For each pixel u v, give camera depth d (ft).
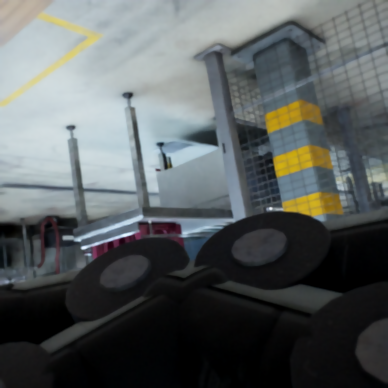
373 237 0.173
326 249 0.174
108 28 6.121
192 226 9.305
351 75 8.890
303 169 6.685
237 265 0.182
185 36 6.611
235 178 6.730
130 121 7.959
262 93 7.156
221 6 6.053
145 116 9.208
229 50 7.146
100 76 7.340
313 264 0.169
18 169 11.100
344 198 24.025
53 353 0.169
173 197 10.446
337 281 0.169
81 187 8.869
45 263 18.612
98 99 8.127
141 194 7.730
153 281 0.191
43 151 10.190
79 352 0.166
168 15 6.056
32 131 9.022
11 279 15.000
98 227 8.231
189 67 7.528
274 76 7.036
